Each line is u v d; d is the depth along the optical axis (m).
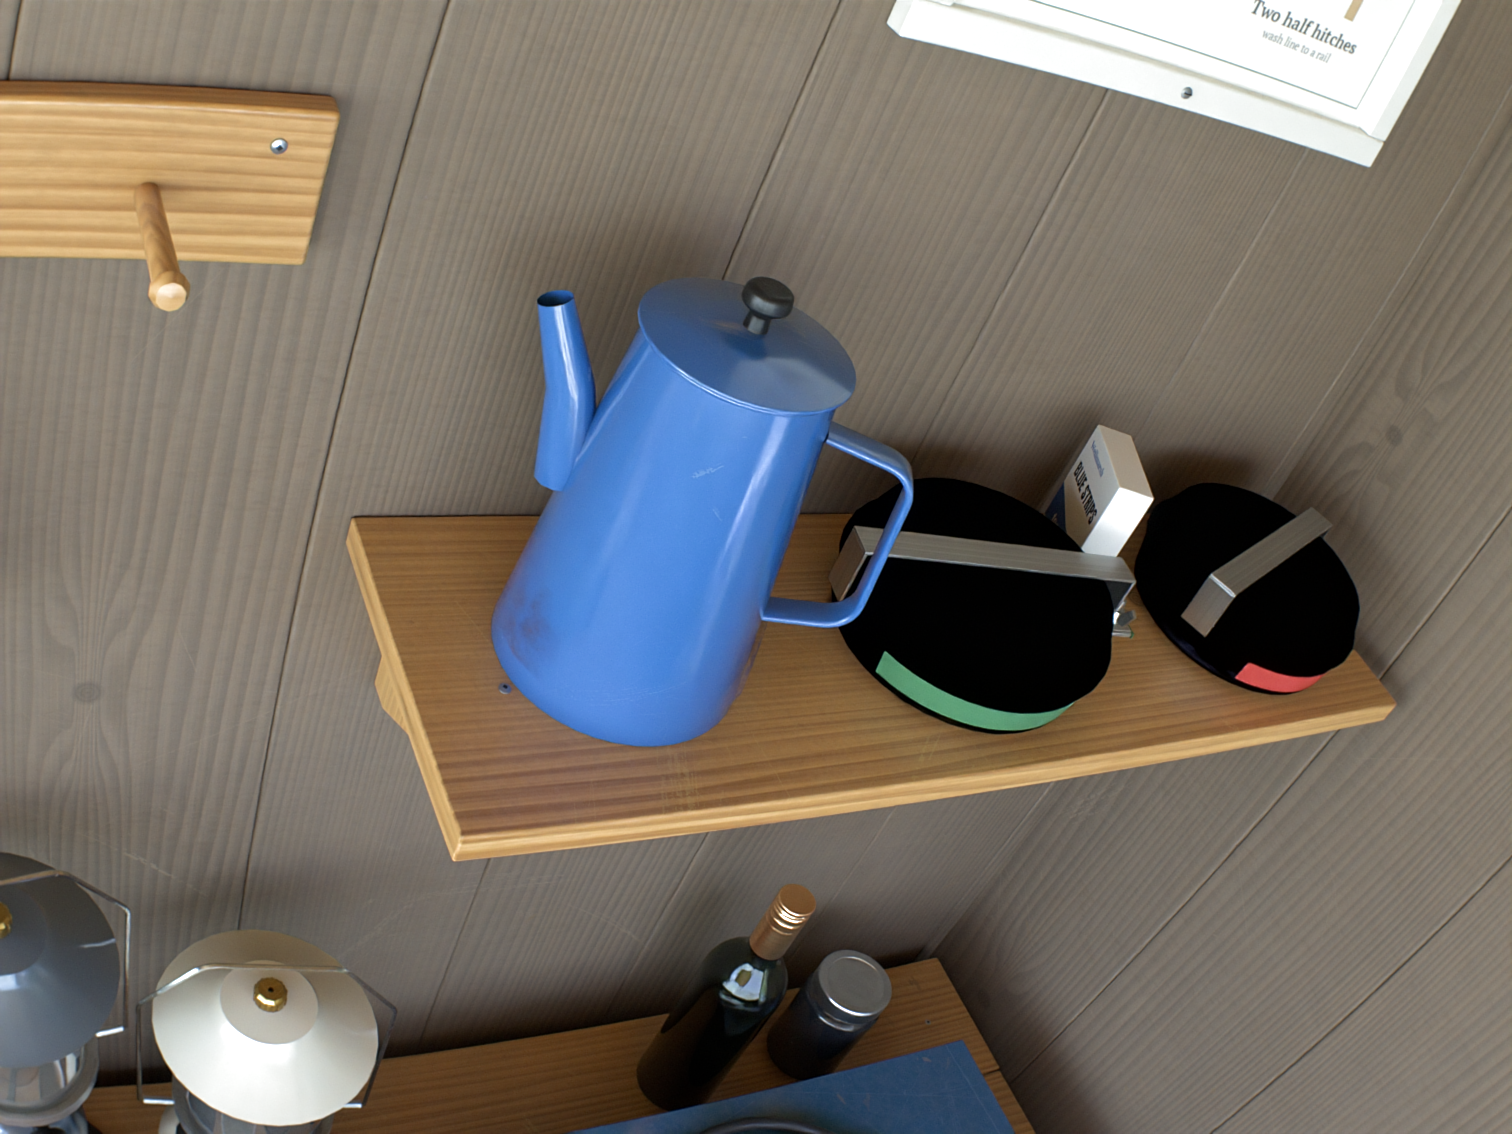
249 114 0.565
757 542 0.666
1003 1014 1.460
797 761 0.754
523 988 1.243
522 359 0.749
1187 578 0.938
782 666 0.808
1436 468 1.023
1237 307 0.960
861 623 0.812
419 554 0.771
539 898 1.140
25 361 0.619
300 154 0.589
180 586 0.759
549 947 1.206
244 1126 0.954
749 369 0.622
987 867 1.451
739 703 0.772
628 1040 1.306
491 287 0.708
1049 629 0.798
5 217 0.544
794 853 1.255
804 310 0.804
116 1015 1.031
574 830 0.671
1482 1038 0.961
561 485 0.689
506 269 0.704
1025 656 0.780
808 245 0.771
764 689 0.788
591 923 1.203
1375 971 1.062
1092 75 0.739
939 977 1.496
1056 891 1.396
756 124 0.701
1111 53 0.733
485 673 0.723
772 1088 1.199
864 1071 1.245
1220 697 0.938
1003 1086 1.408
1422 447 1.034
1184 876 1.251
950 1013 1.462
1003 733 0.819
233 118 0.563
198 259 0.604
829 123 0.718
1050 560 0.848
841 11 0.671
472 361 0.736
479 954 1.169
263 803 0.918
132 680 0.792
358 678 0.870
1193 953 1.238
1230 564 0.927
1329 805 1.113
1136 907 1.301
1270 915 1.163
